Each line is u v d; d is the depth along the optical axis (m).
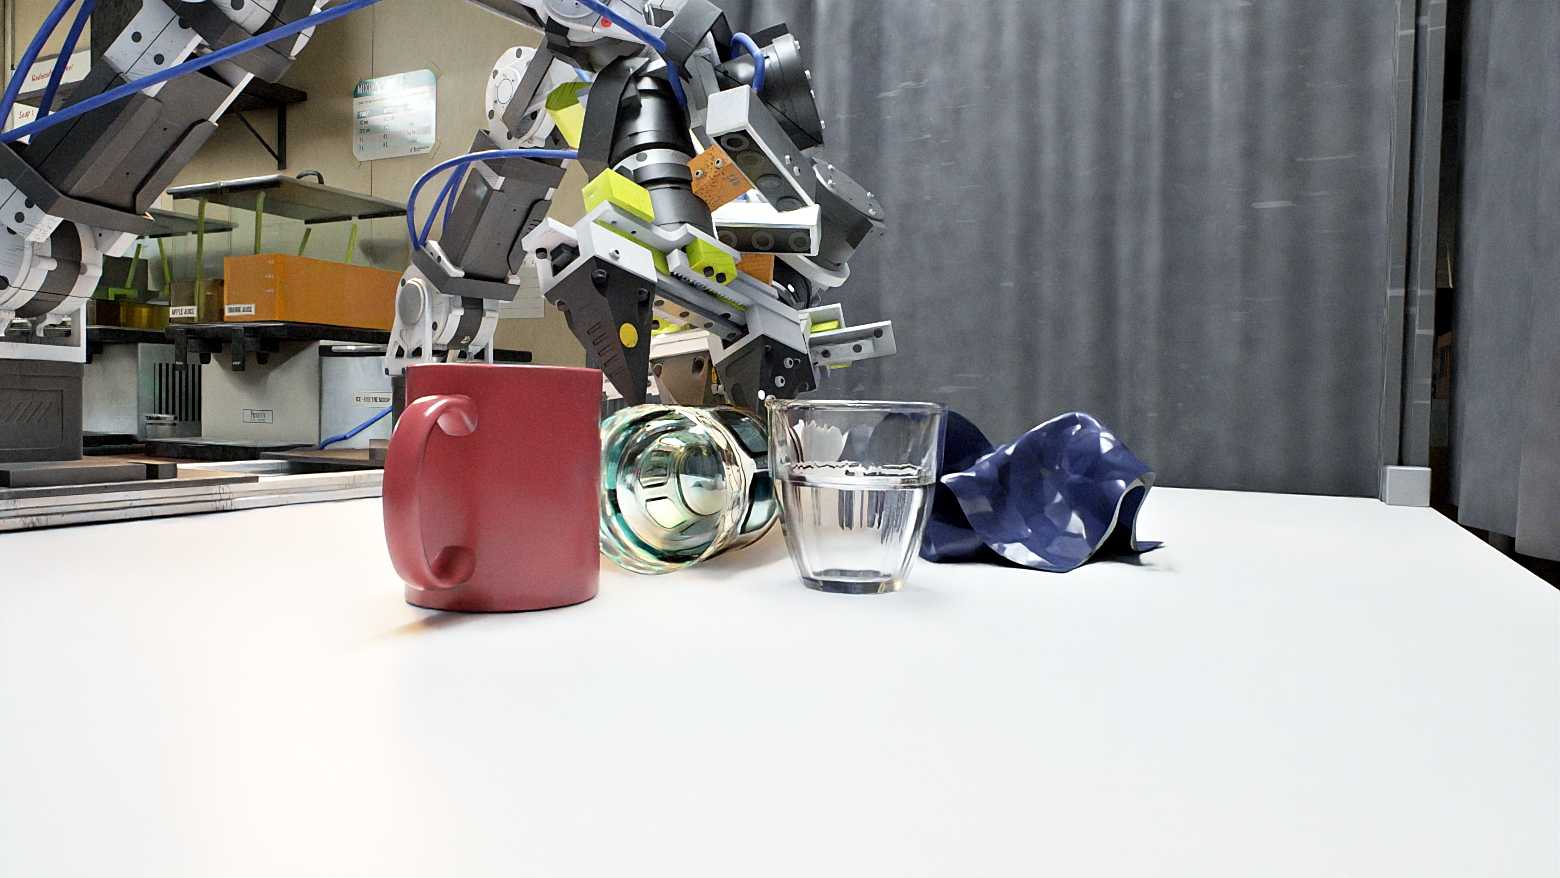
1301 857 0.195
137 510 0.663
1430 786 0.234
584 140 0.592
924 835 0.202
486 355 1.027
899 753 0.249
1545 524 0.616
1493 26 0.793
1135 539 0.586
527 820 0.205
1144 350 1.135
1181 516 0.817
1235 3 1.090
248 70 0.632
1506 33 0.769
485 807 0.211
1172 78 1.119
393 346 1.005
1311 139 1.066
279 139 2.834
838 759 0.244
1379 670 0.339
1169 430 1.127
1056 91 1.189
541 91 0.868
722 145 0.545
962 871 0.187
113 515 0.649
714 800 0.217
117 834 0.195
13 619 0.372
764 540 0.625
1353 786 0.233
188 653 0.329
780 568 0.522
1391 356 0.984
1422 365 0.973
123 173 0.651
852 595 0.452
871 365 1.288
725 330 0.586
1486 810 0.221
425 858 0.187
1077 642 0.371
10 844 0.190
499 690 0.295
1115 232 1.162
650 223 0.538
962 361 1.242
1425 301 0.971
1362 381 1.052
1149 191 1.128
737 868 0.186
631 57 0.607
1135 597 0.462
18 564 0.487
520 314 2.452
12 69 3.431
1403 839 0.205
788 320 0.613
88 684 0.293
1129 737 0.265
